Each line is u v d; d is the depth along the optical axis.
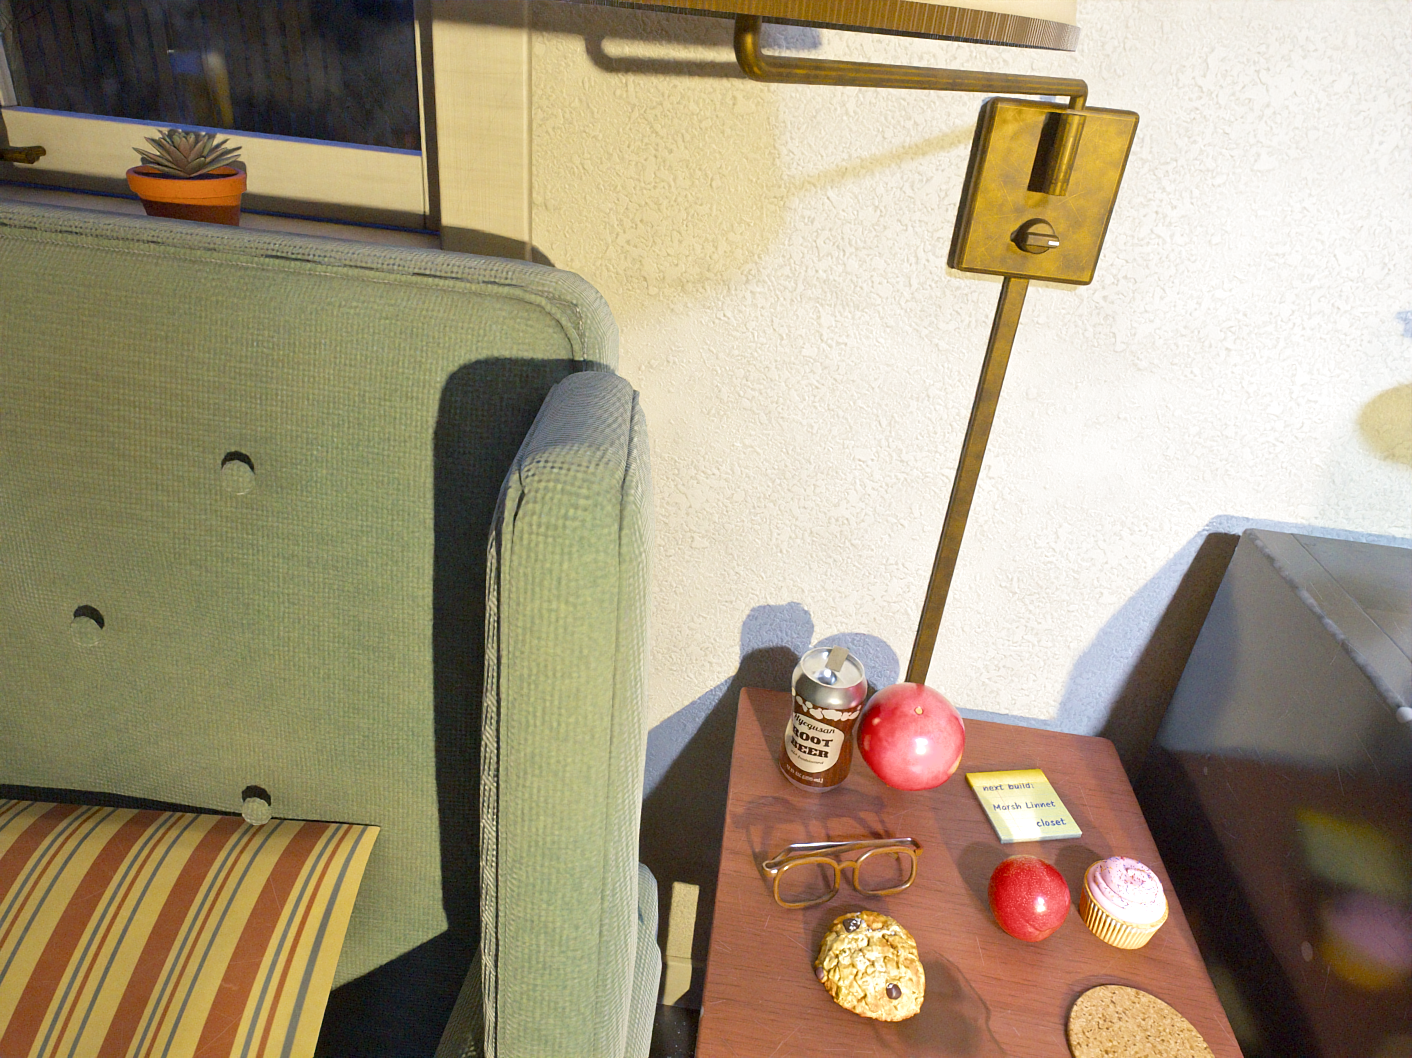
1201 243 0.711
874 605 0.901
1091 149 0.669
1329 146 0.669
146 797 0.652
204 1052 0.524
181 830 0.617
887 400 0.800
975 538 0.854
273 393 0.547
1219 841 0.745
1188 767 0.810
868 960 0.632
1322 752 0.631
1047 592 0.872
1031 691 0.928
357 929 0.655
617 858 0.410
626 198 0.744
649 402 0.827
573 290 0.544
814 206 0.731
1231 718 0.751
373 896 0.648
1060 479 0.816
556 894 0.396
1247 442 0.781
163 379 0.549
